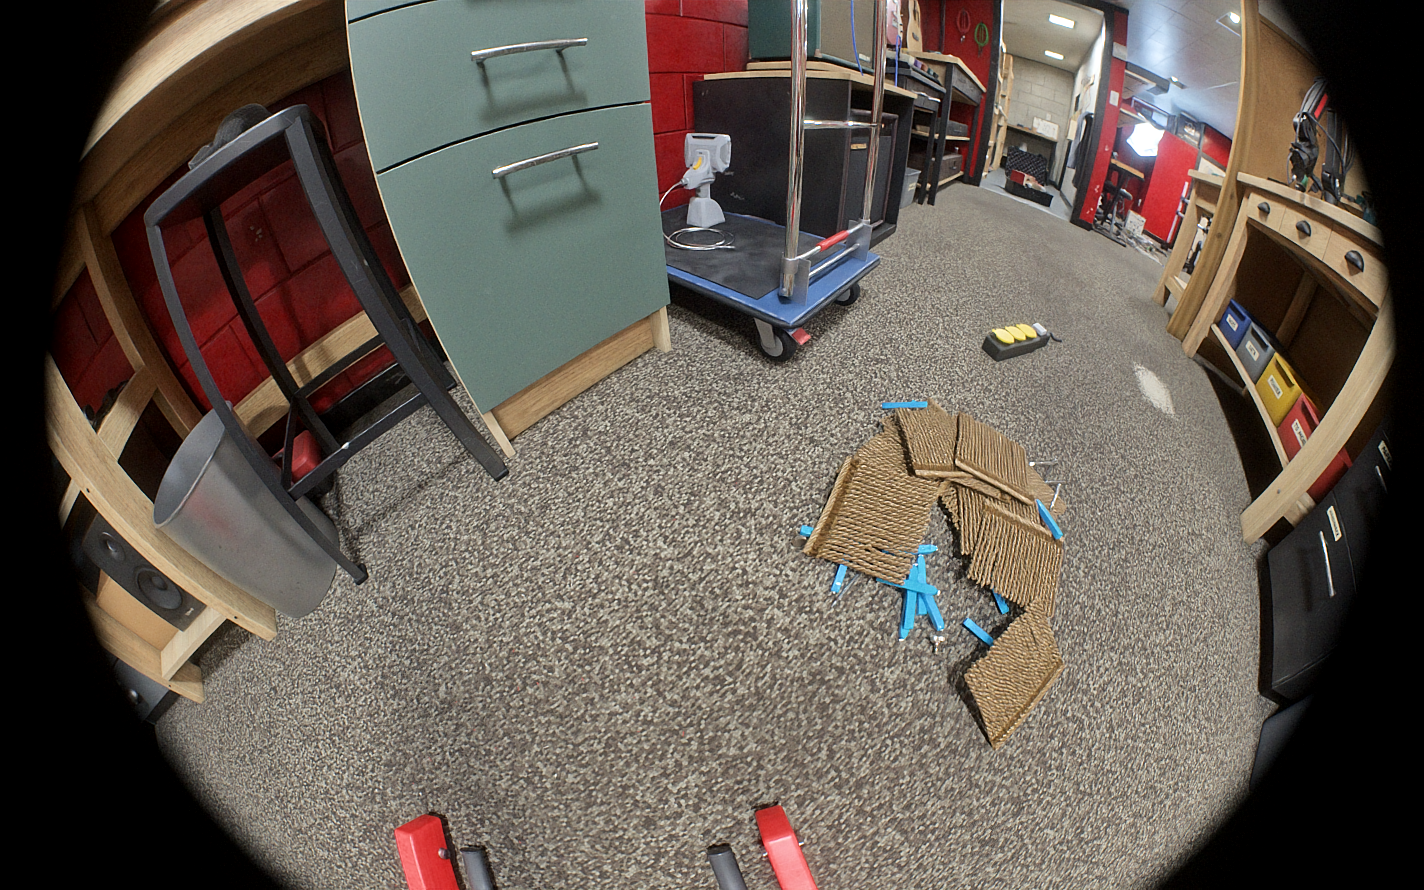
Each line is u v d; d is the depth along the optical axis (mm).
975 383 731
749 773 267
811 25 731
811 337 867
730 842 196
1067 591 365
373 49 183
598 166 491
